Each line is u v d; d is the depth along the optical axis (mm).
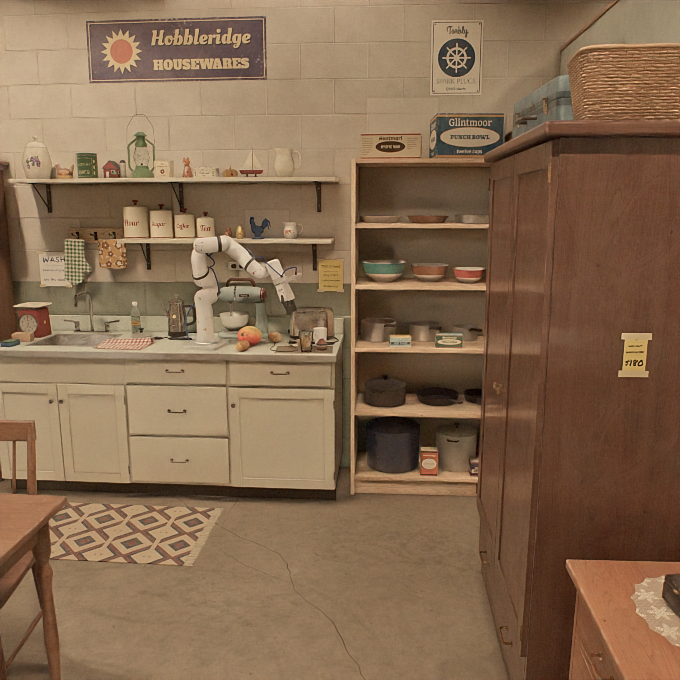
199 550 3347
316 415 3749
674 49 1704
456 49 3868
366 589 3008
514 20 3817
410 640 2650
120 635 2674
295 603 2901
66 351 3737
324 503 3882
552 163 1753
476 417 3854
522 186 2166
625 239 1774
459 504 3867
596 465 1901
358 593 2977
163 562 3224
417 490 3998
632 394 1854
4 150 4167
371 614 2822
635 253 1779
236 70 3976
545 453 1904
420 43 3877
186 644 2622
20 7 3991
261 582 3063
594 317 1820
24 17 4001
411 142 3643
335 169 4051
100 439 3869
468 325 4127
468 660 2530
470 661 2524
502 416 2439
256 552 3330
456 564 3217
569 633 2009
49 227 4244
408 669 2482
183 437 3836
